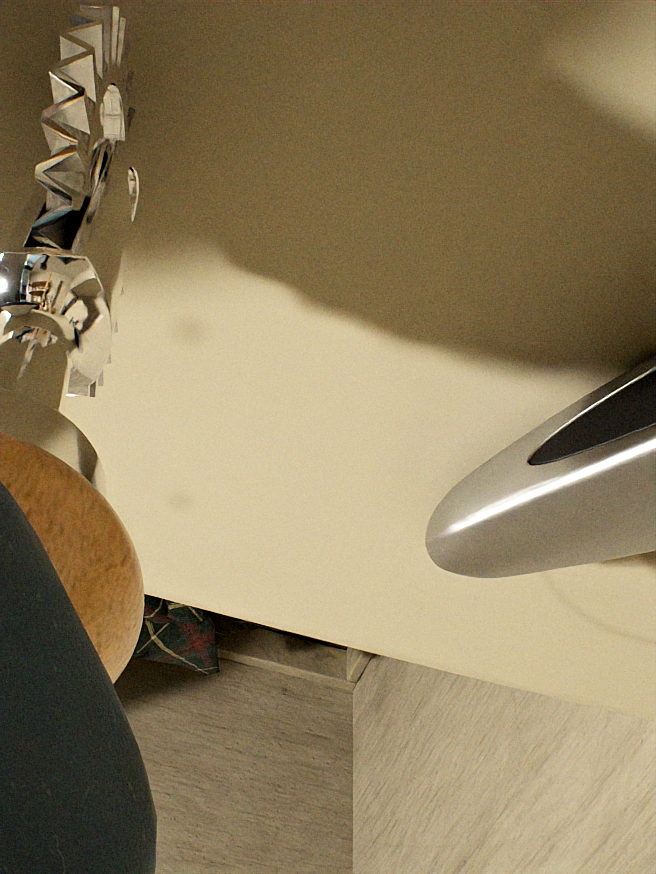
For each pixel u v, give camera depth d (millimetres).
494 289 181
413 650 222
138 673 1342
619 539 183
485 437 196
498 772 997
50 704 66
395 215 174
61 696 67
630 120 166
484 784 1015
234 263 179
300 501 203
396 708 1267
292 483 201
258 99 165
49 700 66
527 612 216
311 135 168
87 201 144
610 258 178
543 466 184
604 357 187
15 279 128
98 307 130
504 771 987
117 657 103
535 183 171
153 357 188
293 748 1338
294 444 197
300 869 1234
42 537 95
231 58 162
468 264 179
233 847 1228
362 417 194
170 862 1194
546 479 182
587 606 215
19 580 67
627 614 216
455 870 1019
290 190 173
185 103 165
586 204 173
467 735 1077
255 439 196
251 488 202
